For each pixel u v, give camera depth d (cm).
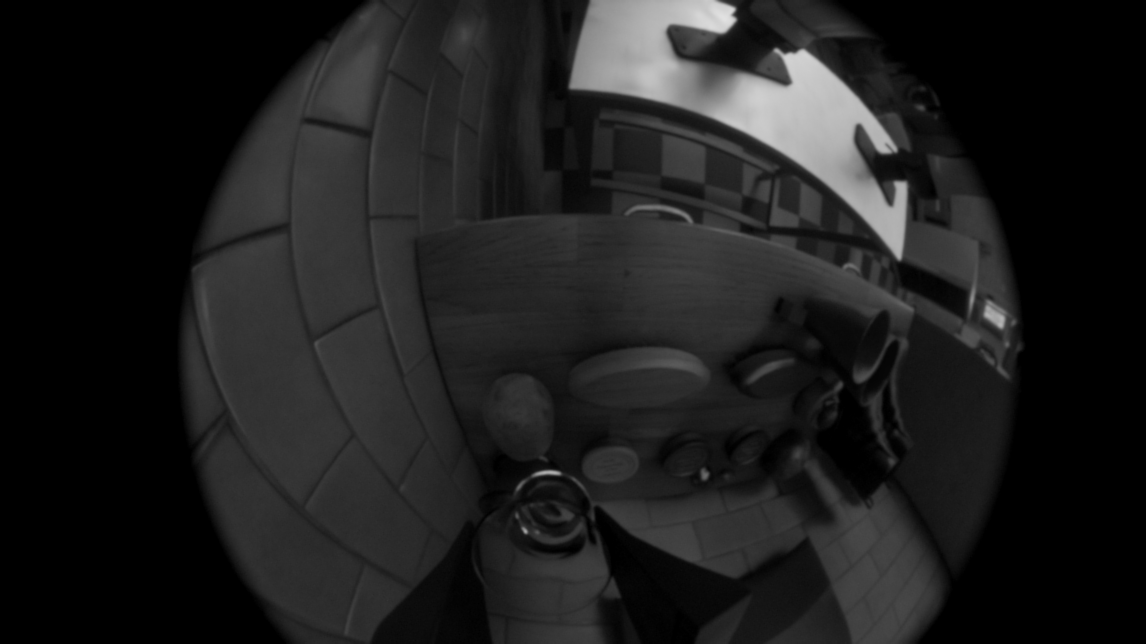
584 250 19.3
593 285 20.8
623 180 78.3
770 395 22.0
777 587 16.3
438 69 9.0
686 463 30.0
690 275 20.7
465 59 11.4
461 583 5.0
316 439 7.3
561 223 18.1
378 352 14.6
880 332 14.0
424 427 21.2
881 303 22.0
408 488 16.3
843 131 13.4
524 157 49.1
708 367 25.5
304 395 6.8
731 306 22.2
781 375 20.8
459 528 23.9
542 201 79.0
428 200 18.4
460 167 22.5
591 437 29.5
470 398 25.9
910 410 25.4
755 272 20.5
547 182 77.1
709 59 11.9
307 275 6.5
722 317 22.8
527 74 32.4
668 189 80.1
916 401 23.6
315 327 7.8
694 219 86.2
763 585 17.5
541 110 54.1
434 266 18.6
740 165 72.8
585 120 23.8
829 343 18.1
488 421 19.2
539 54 33.6
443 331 21.8
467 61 12.2
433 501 19.9
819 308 19.4
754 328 23.5
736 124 17.5
